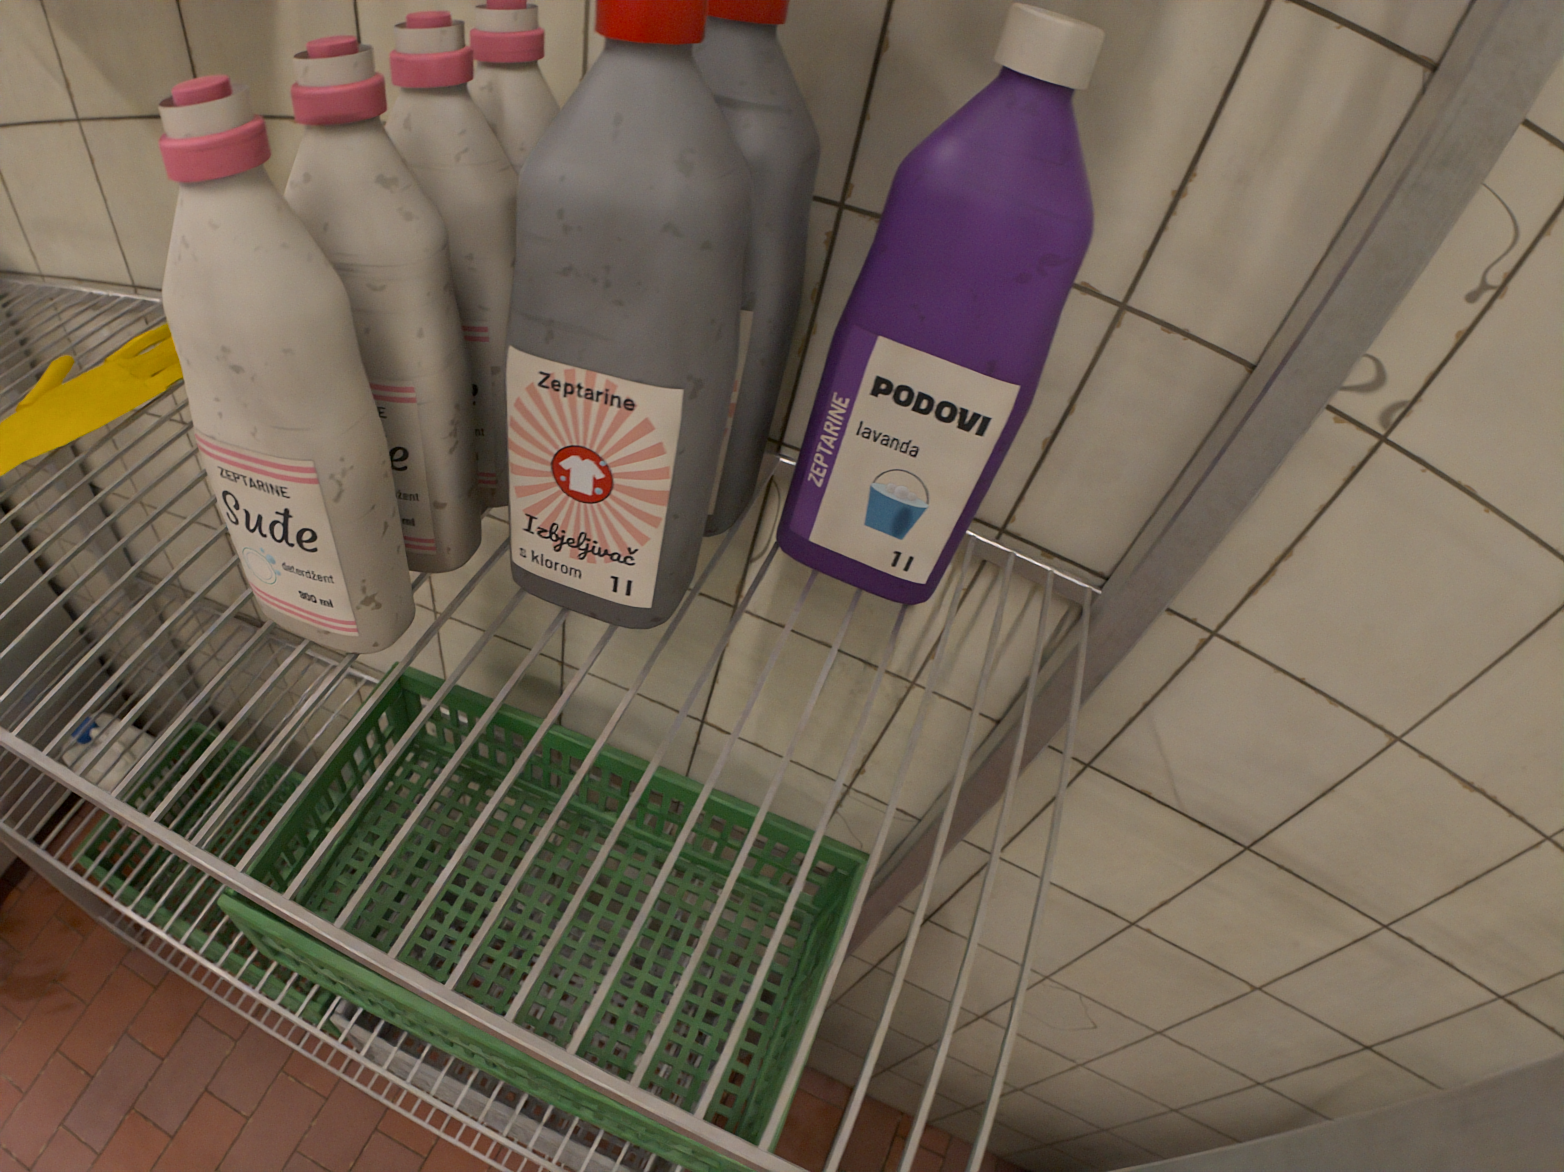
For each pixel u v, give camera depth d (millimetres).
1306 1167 124
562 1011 734
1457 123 145
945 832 327
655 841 808
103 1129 1228
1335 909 491
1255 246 243
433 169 268
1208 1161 155
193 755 1277
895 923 834
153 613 1088
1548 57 110
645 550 328
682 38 177
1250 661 398
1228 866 525
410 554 381
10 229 573
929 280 258
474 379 347
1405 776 383
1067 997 776
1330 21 161
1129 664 450
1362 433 272
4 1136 1209
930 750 608
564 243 230
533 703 837
